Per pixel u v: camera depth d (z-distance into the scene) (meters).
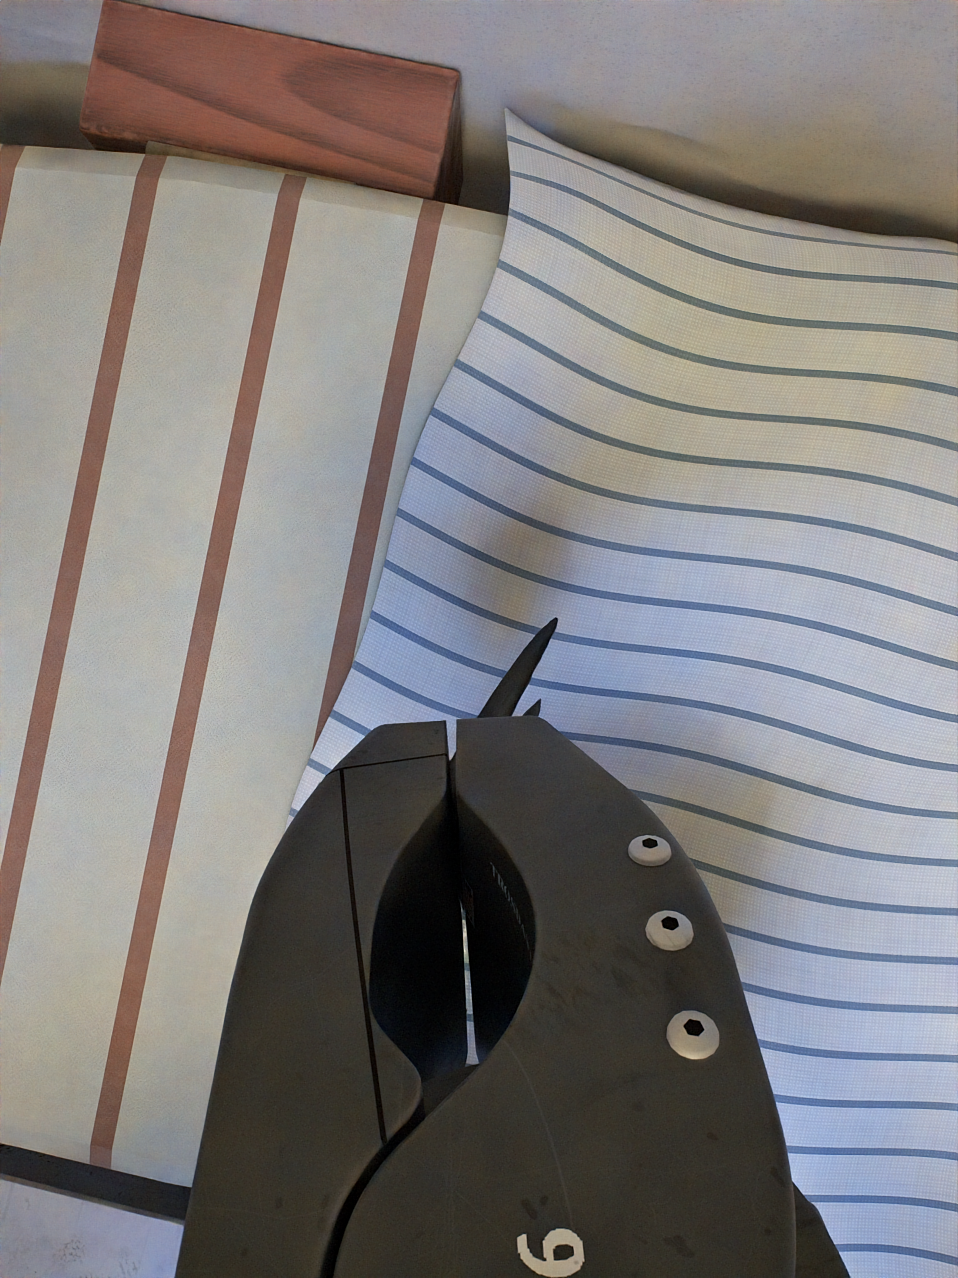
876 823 0.373
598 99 0.408
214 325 0.369
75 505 0.370
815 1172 0.374
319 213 0.369
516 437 0.369
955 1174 0.374
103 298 0.369
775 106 0.388
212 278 0.369
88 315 0.369
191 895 0.372
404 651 0.370
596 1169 0.108
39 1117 0.373
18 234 0.368
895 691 0.372
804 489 0.371
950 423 0.371
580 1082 0.116
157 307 0.369
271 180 0.371
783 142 0.413
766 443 0.370
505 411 0.369
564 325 0.368
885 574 0.371
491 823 0.154
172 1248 0.424
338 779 0.167
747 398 0.370
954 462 0.371
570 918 0.135
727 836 0.372
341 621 0.371
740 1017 0.122
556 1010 0.124
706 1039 0.119
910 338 0.367
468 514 0.369
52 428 0.369
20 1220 0.423
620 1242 0.102
